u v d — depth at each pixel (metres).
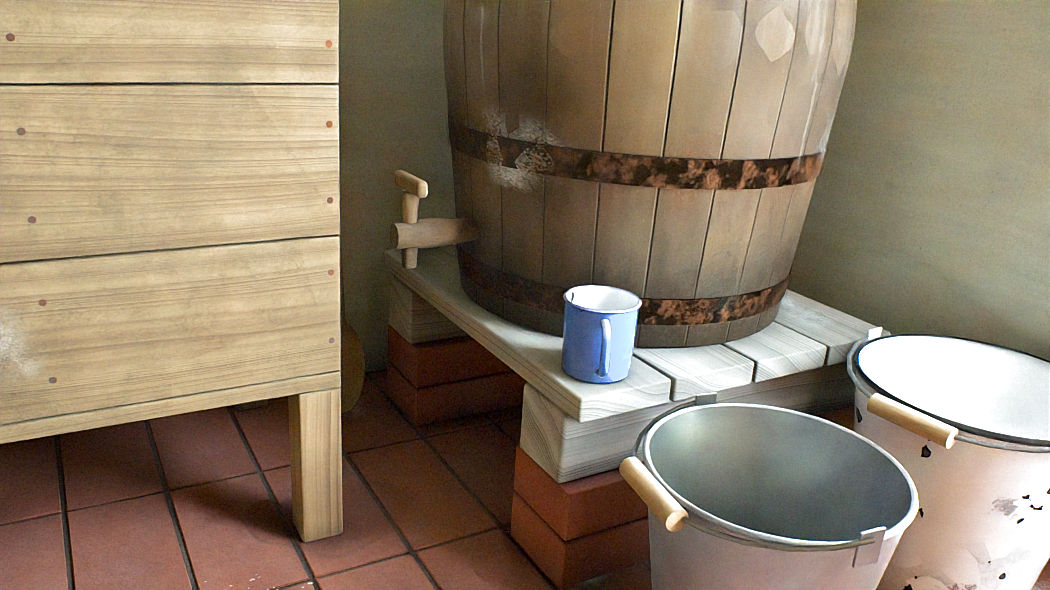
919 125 1.158
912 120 1.166
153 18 0.743
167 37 0.753
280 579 0.934
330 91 0.844
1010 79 1.039
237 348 0.879
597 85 0.871
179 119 0.780
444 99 1.377
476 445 1.247
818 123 0.962
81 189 0.757
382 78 1.314
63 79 0.722
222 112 0.798
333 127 0.857
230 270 0.849
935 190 1.148
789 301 1.189
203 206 0.816
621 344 0.875
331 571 0.953
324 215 0.881
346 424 1.283
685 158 0.891
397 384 1.329
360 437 1.248
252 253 0.855
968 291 1.121
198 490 1.089
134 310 0.814
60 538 0.974
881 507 0.810
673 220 0.922
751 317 1.028
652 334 0.981
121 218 0.782
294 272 0.884
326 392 0.948
